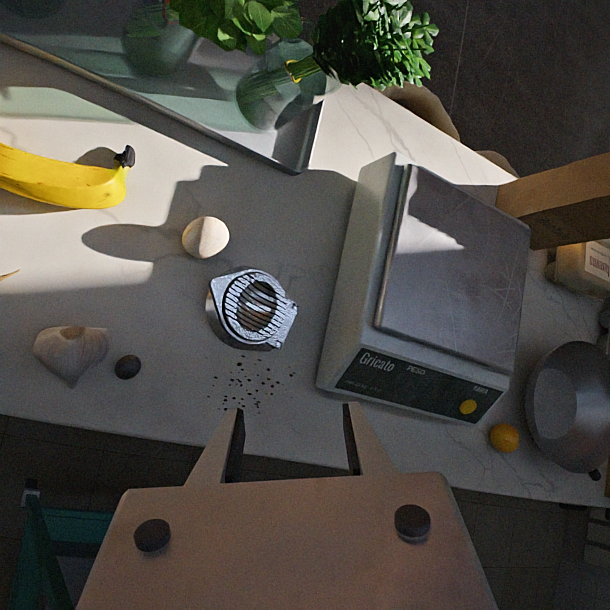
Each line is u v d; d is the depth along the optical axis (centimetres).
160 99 59.7
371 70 53.9
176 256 59.5
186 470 150.5
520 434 88.5
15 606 106.7
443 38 221.8
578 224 81.5
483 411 75.3
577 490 96.1
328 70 55.3
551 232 86.1
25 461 129.4
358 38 52.8
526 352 91.0
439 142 83.6
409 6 54.2
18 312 50.9
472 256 70.1
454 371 68.9
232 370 62.0
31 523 103.8
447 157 84.3
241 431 16.3
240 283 59.9
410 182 65.1
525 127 247.1
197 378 59.7
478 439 83.1
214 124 62.9
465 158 86.5
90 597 7.6
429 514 9.0
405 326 62.9
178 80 61.0
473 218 70.7
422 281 65.0
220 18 41.7
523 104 247.8
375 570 7.9
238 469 15.2
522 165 243.5
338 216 72.0
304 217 69.1
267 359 64.6
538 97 254.8
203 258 59.3
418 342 64.5
